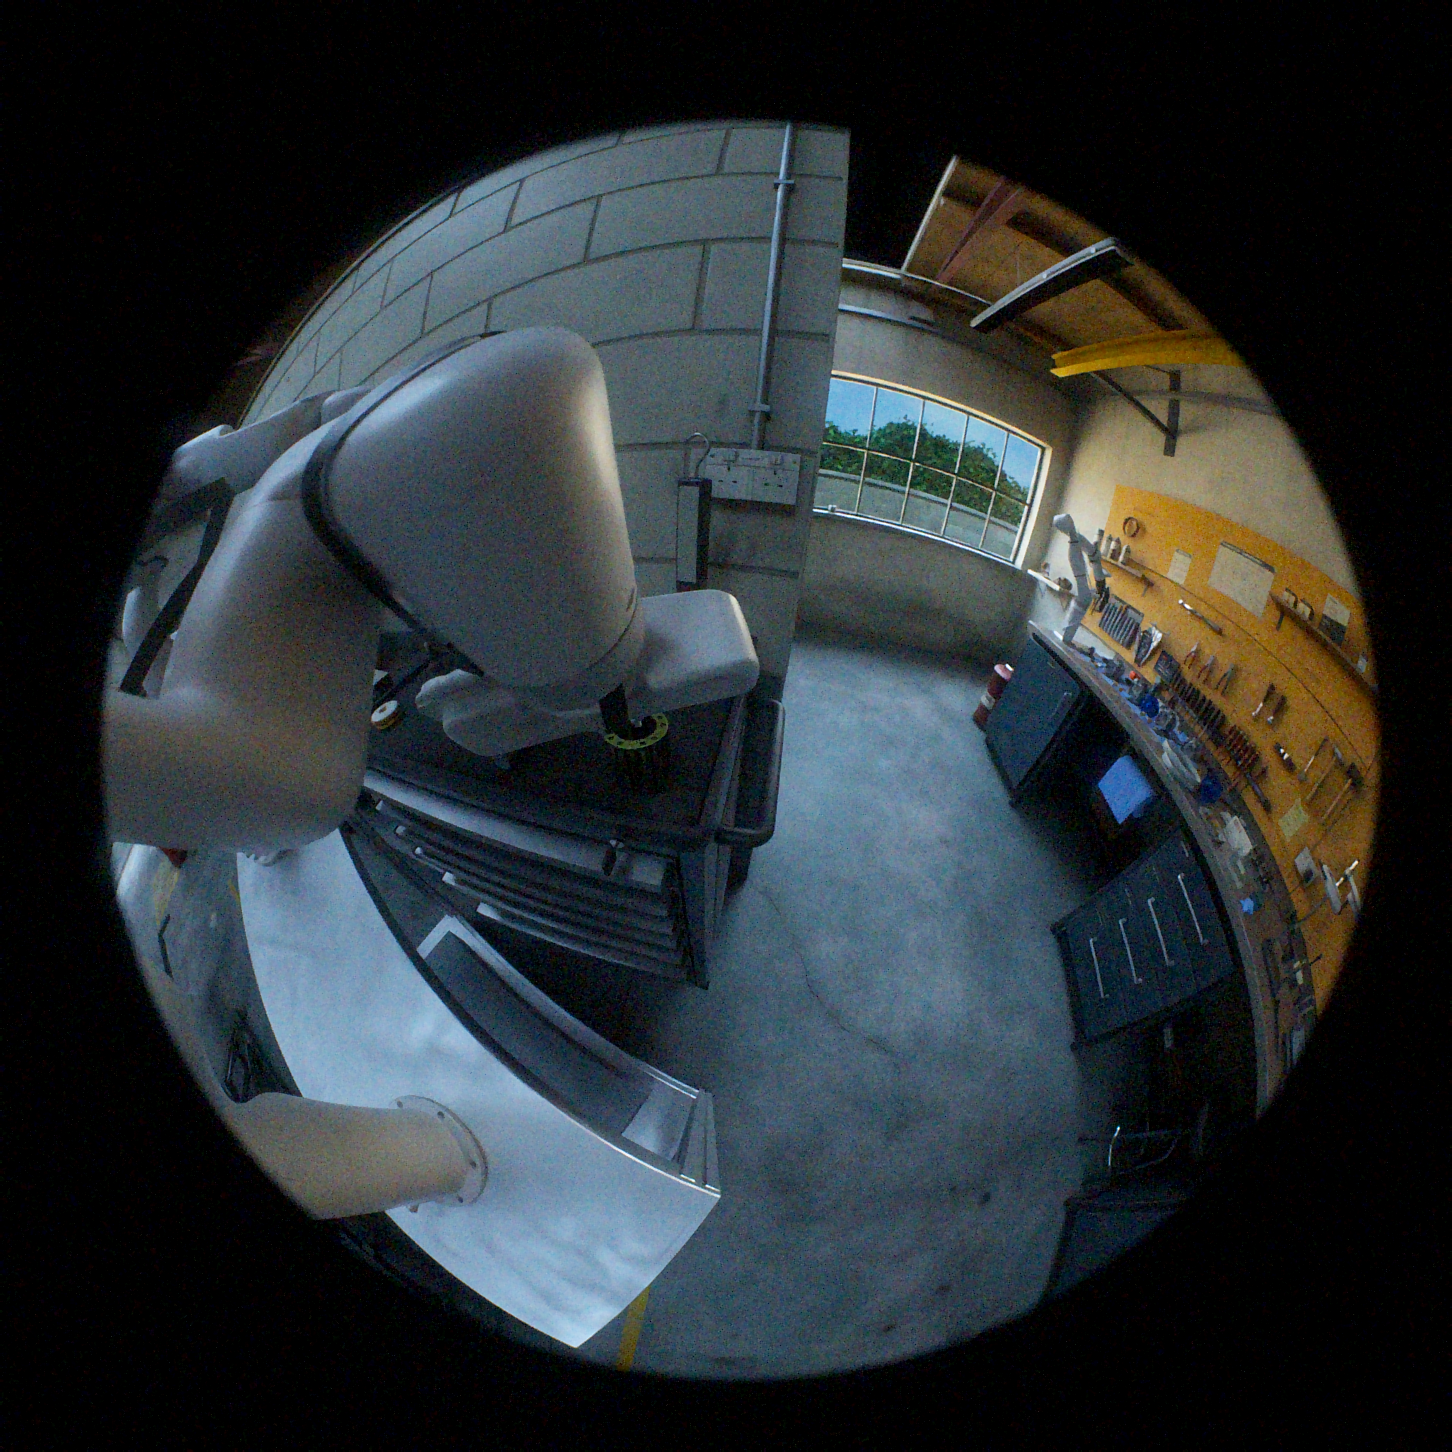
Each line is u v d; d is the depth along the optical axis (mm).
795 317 274
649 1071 715
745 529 556
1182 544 741
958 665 3018
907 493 2331
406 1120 93
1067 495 1711
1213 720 720
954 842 1536
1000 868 1421
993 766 1974
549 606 84
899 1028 927
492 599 69
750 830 455
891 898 1320
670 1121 602
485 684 157
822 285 218
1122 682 1185
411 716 446
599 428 55
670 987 1025
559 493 58
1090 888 1290
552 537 66
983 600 2700
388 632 764
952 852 1492
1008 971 1040
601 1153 156
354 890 275
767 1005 1002
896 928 1221
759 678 763
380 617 70
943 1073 777
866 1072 817
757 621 676
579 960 1048
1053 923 1174
